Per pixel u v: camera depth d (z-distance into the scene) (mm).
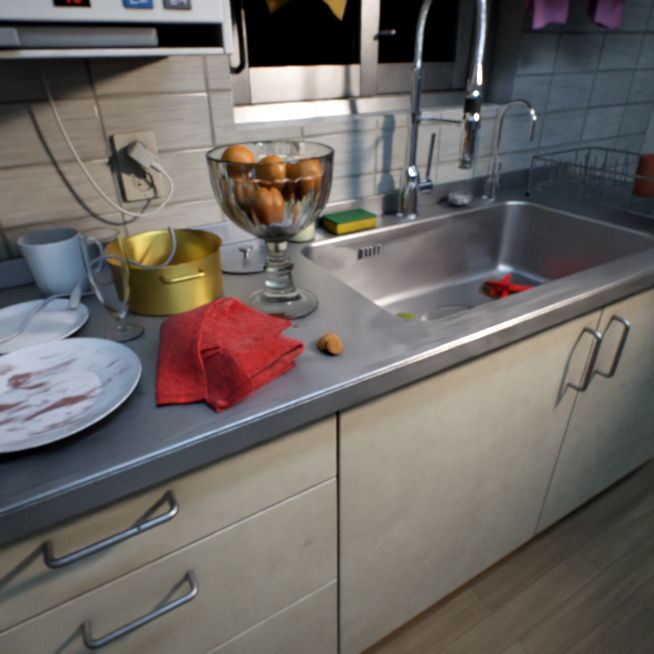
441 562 1034
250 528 669
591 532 1382
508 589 1240
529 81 1315
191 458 522
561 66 1352
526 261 1356
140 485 502
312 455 670
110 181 893
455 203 1266
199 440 518
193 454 521
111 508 535
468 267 1338
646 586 1241
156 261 885
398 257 1190
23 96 776
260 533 684
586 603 1205
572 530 1389
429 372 674
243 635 770
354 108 1183
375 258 1154
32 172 825
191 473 572
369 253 1132
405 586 994
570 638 1134
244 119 1059
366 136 1129
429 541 963
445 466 870
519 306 775
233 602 720
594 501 1477
